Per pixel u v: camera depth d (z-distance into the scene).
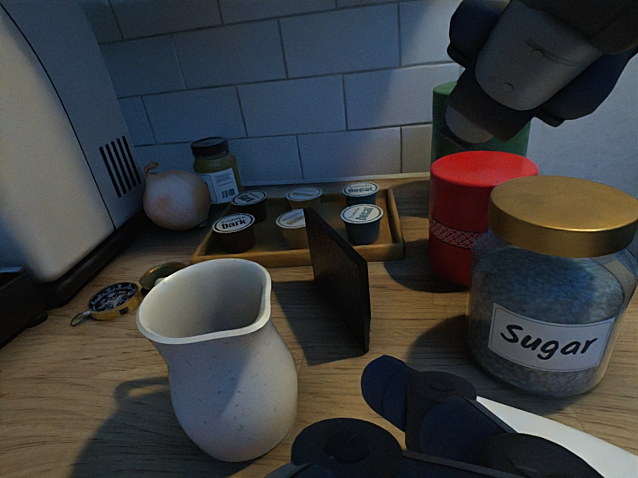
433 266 0.331
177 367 0.169
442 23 0.444
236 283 0.210
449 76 0.472
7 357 0.297
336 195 0.475
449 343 0.259
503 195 0.205
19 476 0.215
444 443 0.083
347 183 0.548
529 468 0.066
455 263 0.305
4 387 0.270
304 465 0.053
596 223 0.169
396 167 0.540
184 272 0.203
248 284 0.206
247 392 0.179
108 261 0.417
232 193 0.513
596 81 0.075
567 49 0.063
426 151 0.522
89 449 0.218
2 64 0.305
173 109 0.545
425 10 0.440
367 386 0.114
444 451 0.082
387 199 0.466
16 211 0.302
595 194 0.194
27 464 0.219
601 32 0.058
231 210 0.477
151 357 0.278
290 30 0.471
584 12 0.057
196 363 0.164
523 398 0.215
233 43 0.488
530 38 0.066
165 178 0.429
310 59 0.485
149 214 0.433
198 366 0.166
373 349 0.261
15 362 0.290
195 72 0.514
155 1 0.475
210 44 0.493
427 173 0.536
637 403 0.208
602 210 0.179
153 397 0.245
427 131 0.509
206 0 0.467
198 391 0.174
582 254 0.171
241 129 0.545
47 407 0.248
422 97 0.488
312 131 0.531
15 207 0.302
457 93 0.087
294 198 0.429
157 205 0.422
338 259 0.254
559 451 0.072
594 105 0.078
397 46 0.463
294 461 0.054
